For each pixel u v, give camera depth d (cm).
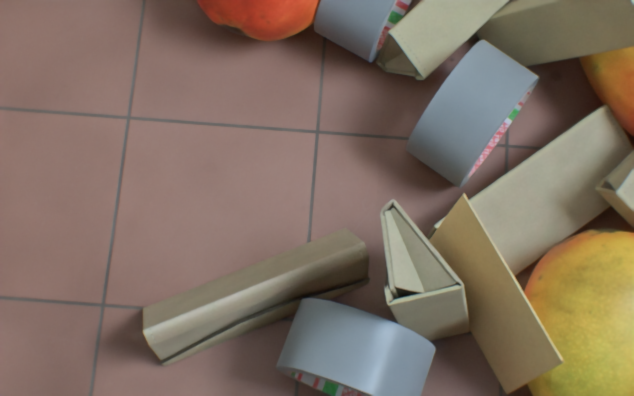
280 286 72.8
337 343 68.0
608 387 67.8
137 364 77.2
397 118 83.0
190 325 72.1
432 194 81.2
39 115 82.7
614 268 68.9
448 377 77.1
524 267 78.0
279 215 80.6
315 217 80.6
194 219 80.4
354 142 82.4
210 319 72.3
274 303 74.8
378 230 80.3
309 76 84.0
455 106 73.1
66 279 79.0
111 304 78.4
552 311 69.5
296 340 70.0
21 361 77.1
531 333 67.7
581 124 78.2
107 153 81.9
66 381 76.8
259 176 81.5
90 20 85.2
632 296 68.0
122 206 80.7
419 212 80.8
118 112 82.9
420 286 63.3
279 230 80.3
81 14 85.3
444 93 73.2
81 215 80.4
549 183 77.9
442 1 78.9
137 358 77.3
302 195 81.1
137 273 79.2
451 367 77.4
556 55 77.7
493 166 81.9
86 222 80.3
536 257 78.2
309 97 83.5
